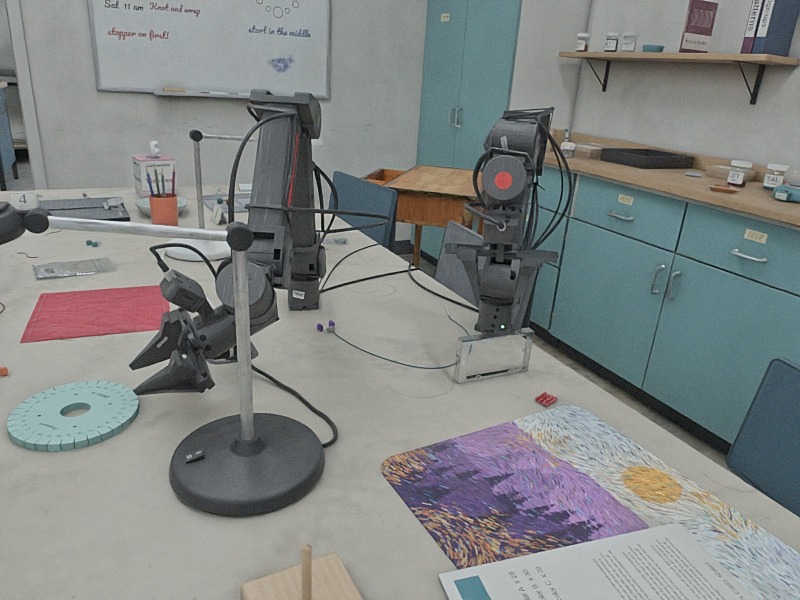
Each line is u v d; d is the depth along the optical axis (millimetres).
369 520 601
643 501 652
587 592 526
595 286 2403
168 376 731
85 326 979
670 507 645
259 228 785
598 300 2397
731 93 2312
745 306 1833
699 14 2258
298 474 630
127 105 2947
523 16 2746
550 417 806
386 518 606
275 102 822
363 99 3509
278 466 636
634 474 697
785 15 1994
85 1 2709
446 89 3349
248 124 3255
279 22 3125
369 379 878
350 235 1631
